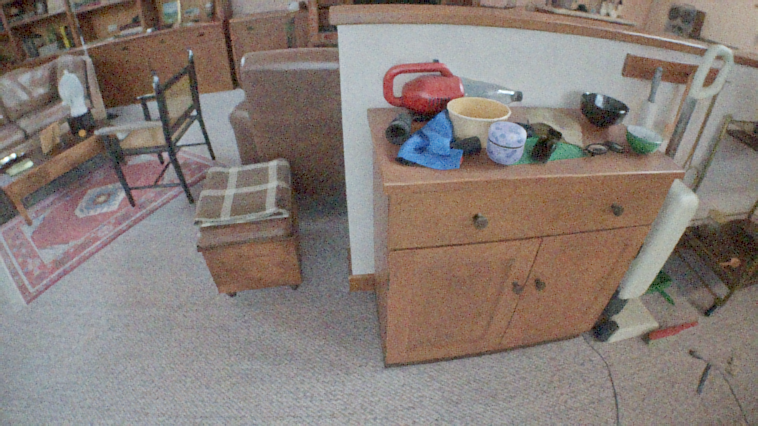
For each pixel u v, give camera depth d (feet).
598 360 3.745
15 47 9.637
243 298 4.671
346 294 4.759
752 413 2.807
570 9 11.881
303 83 4.537
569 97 3.412
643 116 3.289
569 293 3.265
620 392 3.368
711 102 3.296
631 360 3.679
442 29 2.936
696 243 4.390
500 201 2.457
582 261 2.986
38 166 5.748
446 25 2.916
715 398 3.067
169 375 3.657
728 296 3.648
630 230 2.818
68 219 6.037
